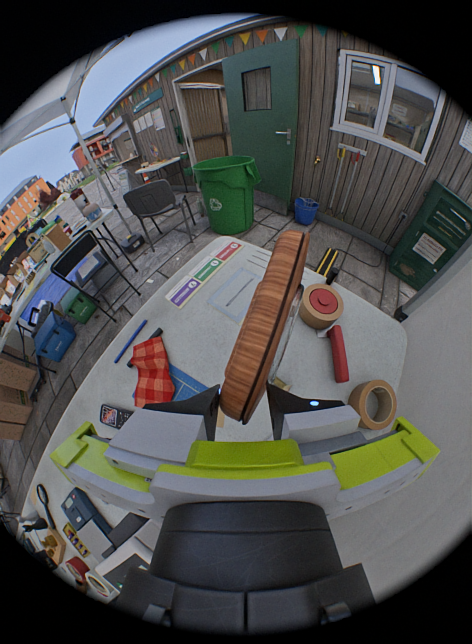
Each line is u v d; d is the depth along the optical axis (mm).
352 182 1186
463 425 123
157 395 344
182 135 1596
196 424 66
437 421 201
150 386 351
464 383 169
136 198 1107
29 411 906
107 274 1511
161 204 1248
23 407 828
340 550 139
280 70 410
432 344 332
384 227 1322
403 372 434
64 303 1170
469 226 439
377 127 569
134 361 352
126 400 349
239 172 1127
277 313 116
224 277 495
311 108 732
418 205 858
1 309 571
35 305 1773
